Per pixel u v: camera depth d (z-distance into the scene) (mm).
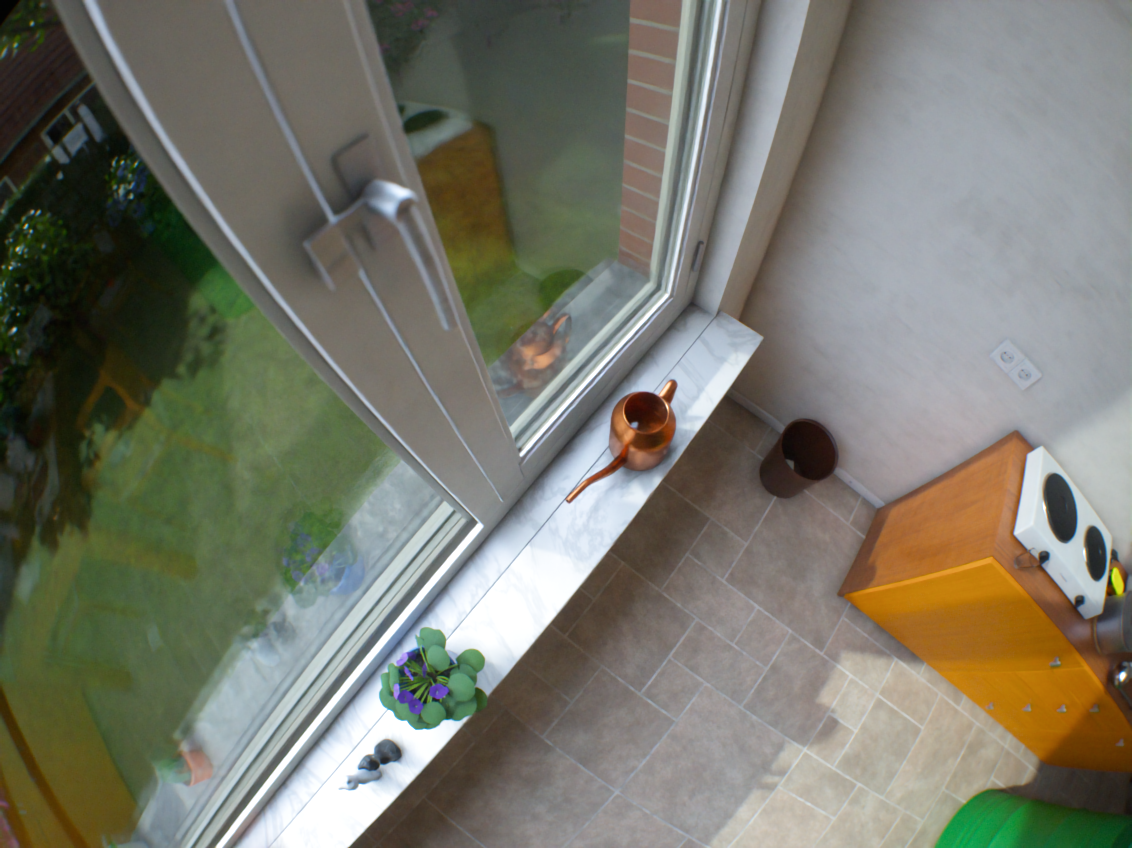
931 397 1028
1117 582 585
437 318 370
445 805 1217
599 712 1349
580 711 1352
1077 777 891
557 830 1186
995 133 417
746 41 421
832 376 1285
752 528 1566
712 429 1714
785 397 1535
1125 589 600
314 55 135
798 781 1207
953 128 482
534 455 794
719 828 1163
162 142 115
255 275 222
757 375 1556
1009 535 724
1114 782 746
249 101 127
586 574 816
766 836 1132
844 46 505
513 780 1260
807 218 926
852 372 1208
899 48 430
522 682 1391
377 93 187
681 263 812
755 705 1331
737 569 1513
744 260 930
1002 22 227
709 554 1537
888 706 1277
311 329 262
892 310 941
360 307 289
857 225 838
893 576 1134
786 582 1486
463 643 771
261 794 584
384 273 288
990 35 268
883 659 1349
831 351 1212
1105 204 302
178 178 136
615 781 1254
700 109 496
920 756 1175
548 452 848
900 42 418
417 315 346
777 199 842
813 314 1158
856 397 1269
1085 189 325
